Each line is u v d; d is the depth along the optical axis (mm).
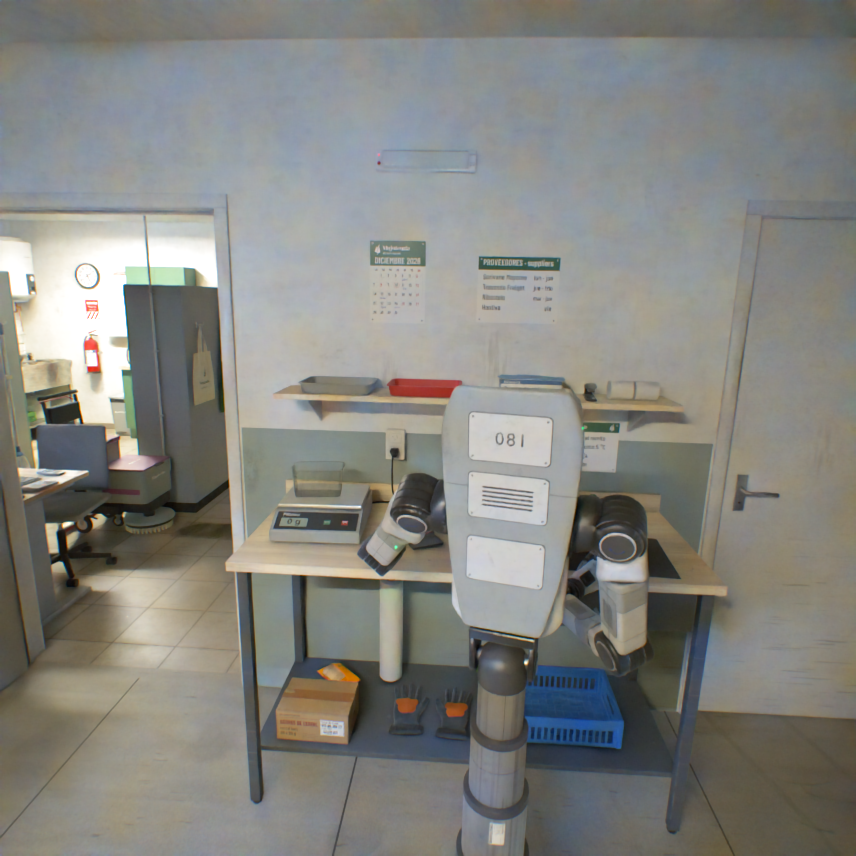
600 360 2121
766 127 1915
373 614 2414
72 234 6853
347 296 2130
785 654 2336
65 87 2030
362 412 2224
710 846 1812
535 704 2191
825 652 2323
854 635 2299
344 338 2165
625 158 1965
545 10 1723
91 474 3628
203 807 1916
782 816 1924
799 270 2009
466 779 1222
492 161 1994
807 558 2240
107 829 1826
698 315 2063
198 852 1758
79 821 1851
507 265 2065
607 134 1952
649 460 2192
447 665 2419
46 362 6901
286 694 2044
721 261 2018
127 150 2065
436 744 1983
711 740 2263
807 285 2019
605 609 1140
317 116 1999
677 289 2048
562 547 999
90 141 2066
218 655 2740
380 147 2008
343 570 1695
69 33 1931
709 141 1936
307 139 2017
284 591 2417
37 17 1821
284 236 2096
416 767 2104
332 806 1932
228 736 2232
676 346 2092
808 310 2037
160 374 4307
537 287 2075
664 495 2218
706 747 2226
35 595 2673
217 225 2091
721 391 2118
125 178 2087
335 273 2114
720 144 1936
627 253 2033
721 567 2271
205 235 6755
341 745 1969
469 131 1978
